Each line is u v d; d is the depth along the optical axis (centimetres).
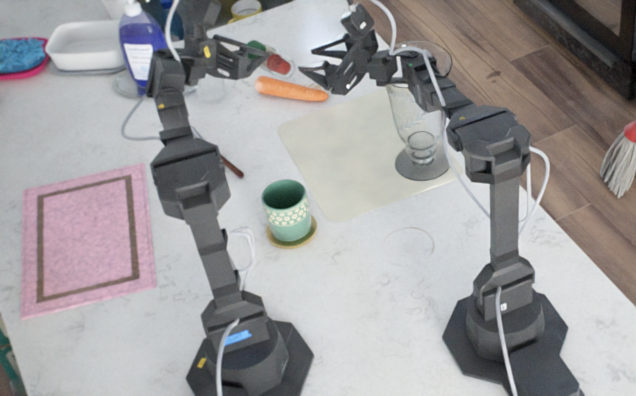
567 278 184.4
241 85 231.6
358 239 194.4
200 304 184.9
